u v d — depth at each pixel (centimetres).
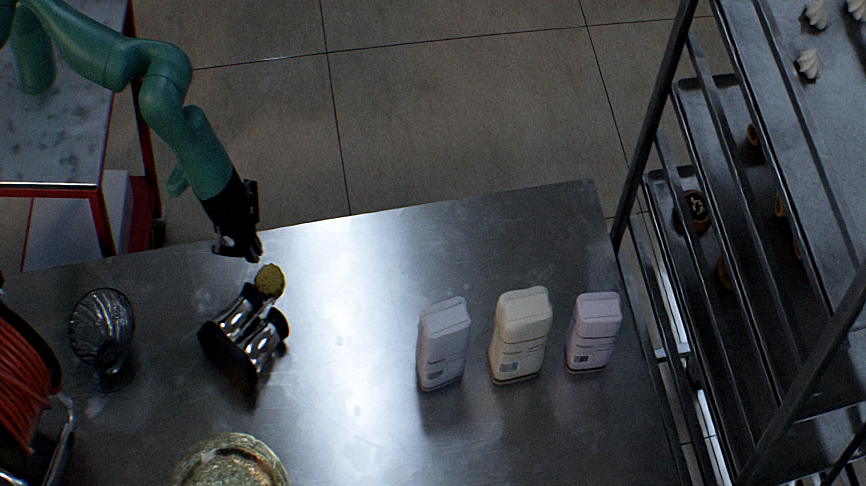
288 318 175.7
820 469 199.6
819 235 164.5
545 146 321.1
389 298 184.3
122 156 270.2
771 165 167.4
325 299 179.8
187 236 266.8
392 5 326.8
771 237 192.0
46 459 149.2
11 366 131.1
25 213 252.0
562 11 349.5
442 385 179.2
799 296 187.8
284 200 282.2
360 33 317.5
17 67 180.6
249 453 161.4
